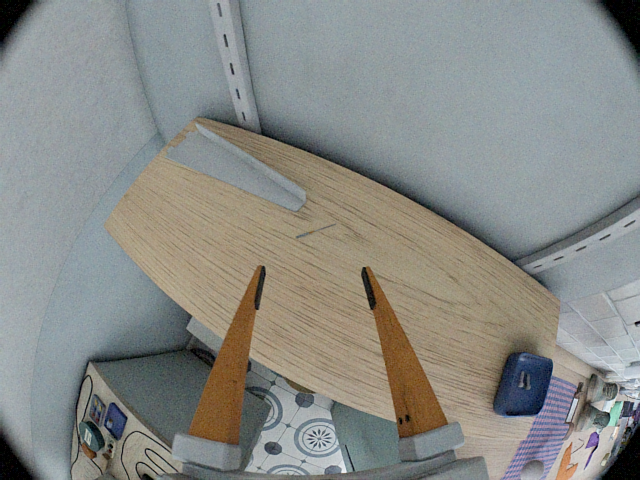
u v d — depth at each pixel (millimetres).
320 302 162
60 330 248
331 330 155
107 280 399
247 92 182
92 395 294
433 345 151
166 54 167
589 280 121
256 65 158
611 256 79
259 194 194
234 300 159
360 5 81
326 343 151
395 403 76
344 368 144
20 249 119
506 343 148
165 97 255
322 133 207
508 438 103
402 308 162
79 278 305
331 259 176
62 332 254
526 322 155
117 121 244
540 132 83
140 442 273
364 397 135
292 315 158
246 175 201
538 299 165
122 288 462
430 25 74
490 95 90
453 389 135
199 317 152
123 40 133
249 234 181
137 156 367
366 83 136
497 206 160
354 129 183
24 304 134
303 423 912
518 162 113
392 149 182
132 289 505
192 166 205
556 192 103
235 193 195
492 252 185
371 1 76
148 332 635
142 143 360
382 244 183
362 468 379
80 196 246
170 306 736
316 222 187
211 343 741
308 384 138
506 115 93
